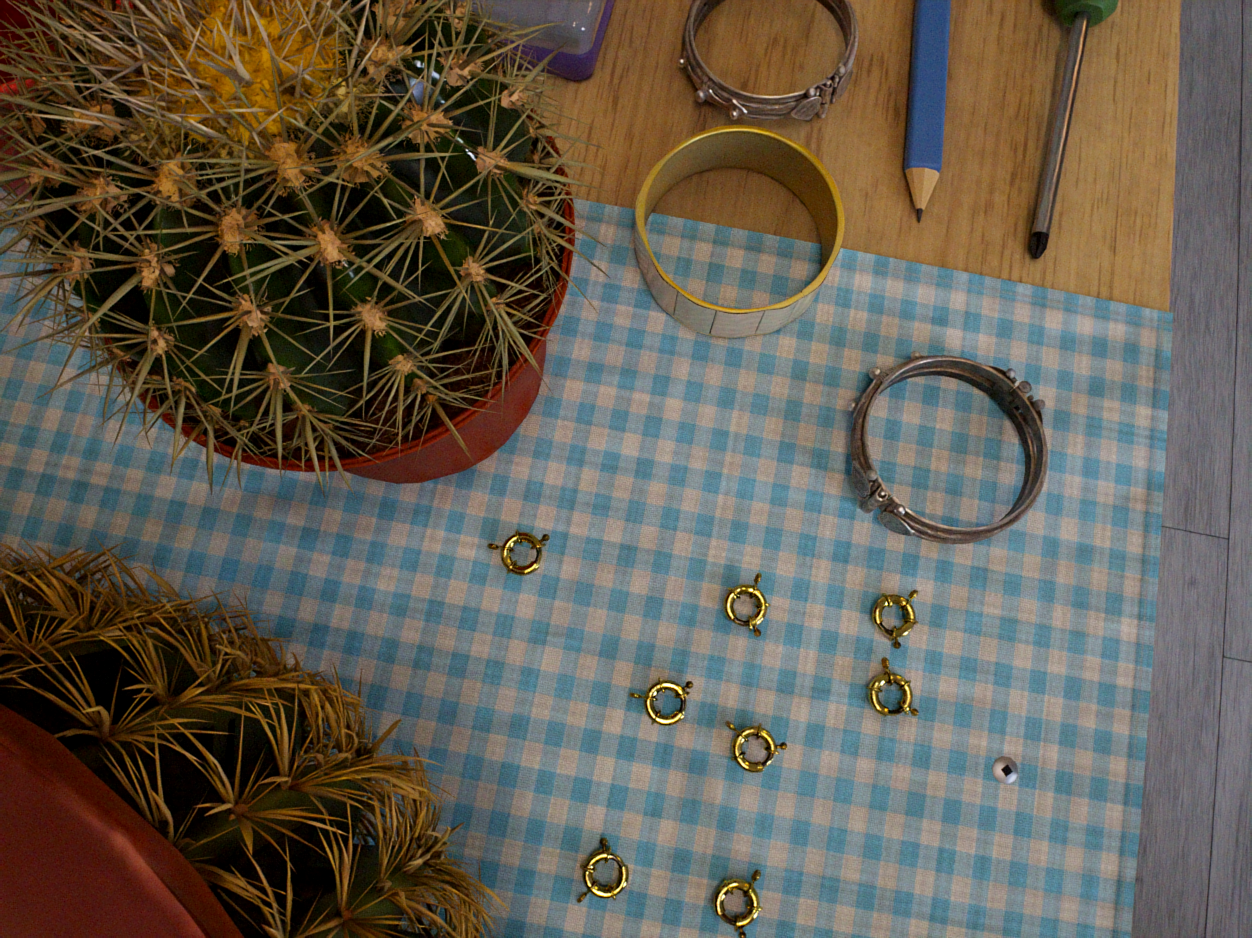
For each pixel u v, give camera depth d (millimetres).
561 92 327
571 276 309
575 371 302
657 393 301
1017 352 306
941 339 307
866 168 322
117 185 149
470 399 214
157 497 290
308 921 142
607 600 285
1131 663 283
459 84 165
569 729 276
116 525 288
